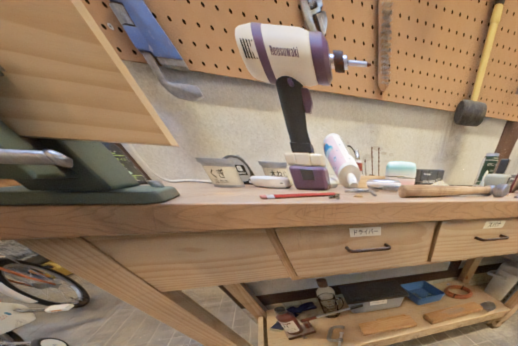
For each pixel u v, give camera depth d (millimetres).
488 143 735
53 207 218
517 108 659
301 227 344
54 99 156
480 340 1194
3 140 148
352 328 920
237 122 498
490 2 464
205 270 363
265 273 409
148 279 343
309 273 430
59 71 148
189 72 421
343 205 317
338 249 405
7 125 159
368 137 607
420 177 588
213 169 403
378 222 362
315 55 295
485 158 581
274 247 371
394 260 482
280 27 278
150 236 294
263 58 294
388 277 1166
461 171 788
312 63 302
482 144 731
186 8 359
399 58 488
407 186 367
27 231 227
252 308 934
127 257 307
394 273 1155
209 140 507
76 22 137
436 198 402
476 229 486
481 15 475
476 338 1207
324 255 405
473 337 1214
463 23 476
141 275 334
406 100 554
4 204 204
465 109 581
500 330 1277
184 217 263
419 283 1219
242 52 291
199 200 274
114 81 158
